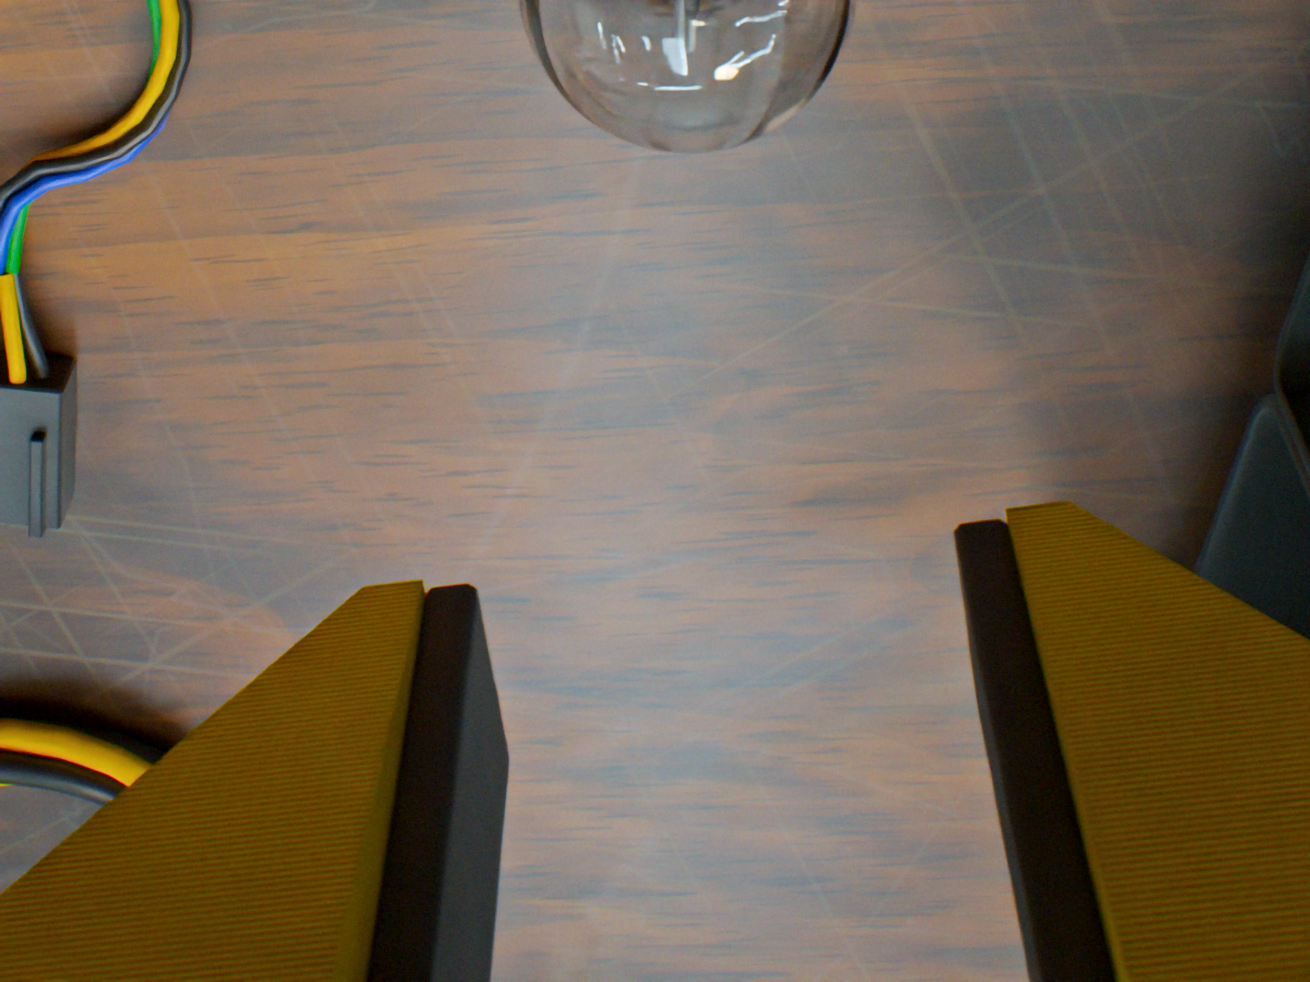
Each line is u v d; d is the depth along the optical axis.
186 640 0.228
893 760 0.227
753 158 0.208
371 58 0.207
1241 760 0.083
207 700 0.230
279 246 0.214
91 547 0.226
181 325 0.217
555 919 0.236
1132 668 0.090
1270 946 0.074
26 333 0.214
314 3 0.206
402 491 0.221
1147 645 0.091
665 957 0.236
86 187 0.213
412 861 0.089
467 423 0.218
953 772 0.227
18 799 0.236
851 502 0.218
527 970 0.238
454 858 0.091
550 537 0.222
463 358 0.216
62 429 0.216
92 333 0.218
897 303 0.212
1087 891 0.082
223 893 0.085
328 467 0.221
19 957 0.084
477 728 0.100
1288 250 0.207
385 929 0.086
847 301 0.212
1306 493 0.209
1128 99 0.204
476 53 0.207
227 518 0.224
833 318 0.212
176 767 0.094
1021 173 0.207
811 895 0.233
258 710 0.097
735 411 0.216
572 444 0.218
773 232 0.210
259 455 0.221
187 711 0.231
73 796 0.235
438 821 0.091
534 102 0.208
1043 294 0.210
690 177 0.209
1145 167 0.206
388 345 0.216
